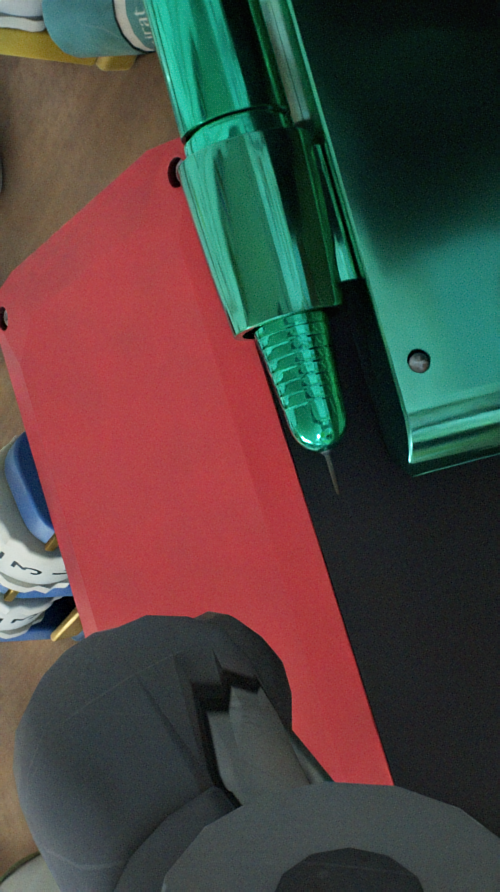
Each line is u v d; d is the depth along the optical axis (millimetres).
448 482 307
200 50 276
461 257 281
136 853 78
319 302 272
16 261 510
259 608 300
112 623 349
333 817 75
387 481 298
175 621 92
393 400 277
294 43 282
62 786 84
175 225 301
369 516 294
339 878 70
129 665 87
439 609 297
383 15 284
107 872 79
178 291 304
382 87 282
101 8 370
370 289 276
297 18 281
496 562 308
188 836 76
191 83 277
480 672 298
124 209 317
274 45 294
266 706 88
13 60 488
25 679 560
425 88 284
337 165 278
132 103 437
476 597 302
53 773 85
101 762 82
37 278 352
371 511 294
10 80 492
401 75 283
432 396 275
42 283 350
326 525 287
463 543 305
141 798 79
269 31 295
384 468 299
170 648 88
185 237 300
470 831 73
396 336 275
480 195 283
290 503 289
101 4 370
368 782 283
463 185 283
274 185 271
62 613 492
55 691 88
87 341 336
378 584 290
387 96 282
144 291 314
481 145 285
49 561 429
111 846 79
